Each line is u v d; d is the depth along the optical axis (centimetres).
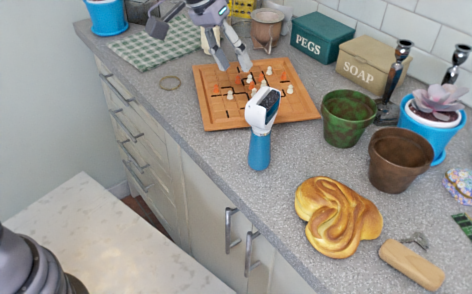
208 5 53.7
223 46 113.4
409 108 75.2
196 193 107.1
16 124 135.3
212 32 59.8
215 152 80.6
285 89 94.7
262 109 63.9
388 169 66.8
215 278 79.5
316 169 77.1
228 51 111.3
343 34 102.3
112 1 111.7
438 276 56.7
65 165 157.8
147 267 81.3
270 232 67.2
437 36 91.4
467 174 71.6
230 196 75.3
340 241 61.1
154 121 111.2
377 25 103.2
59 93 138.4
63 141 150.8
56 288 59.9
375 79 93.6
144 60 106.4
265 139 70.8
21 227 88.5
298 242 64.7
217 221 102.3
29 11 117.4
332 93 81.8
